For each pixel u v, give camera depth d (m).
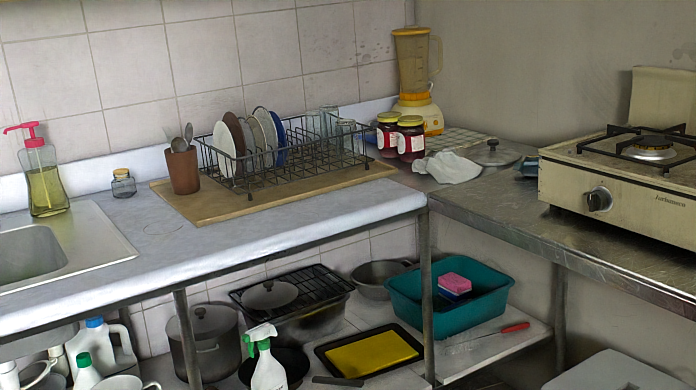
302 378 1.910
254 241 1.498
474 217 1.564
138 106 1.937
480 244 2.356
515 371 2.358
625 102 1.719
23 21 1.732
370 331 2.165
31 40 1.753
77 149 1.878
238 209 1.685
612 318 1.925
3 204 1.795
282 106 2.179
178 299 1.456
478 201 1.612
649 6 1.601
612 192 1.355
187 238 1.543
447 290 2.331
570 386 1.651
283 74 2.154
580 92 1.833
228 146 1.832
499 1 2.008
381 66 2.343
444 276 2.360
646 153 1.405
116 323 2.062
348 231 1.647
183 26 1.950
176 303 1.461
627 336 1.894
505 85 2.069
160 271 1.390
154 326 2.131
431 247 2.619
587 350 2.039
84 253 1.495
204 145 1.858
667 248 1.299
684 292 1.138
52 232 1.649
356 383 1.805
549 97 1.931
